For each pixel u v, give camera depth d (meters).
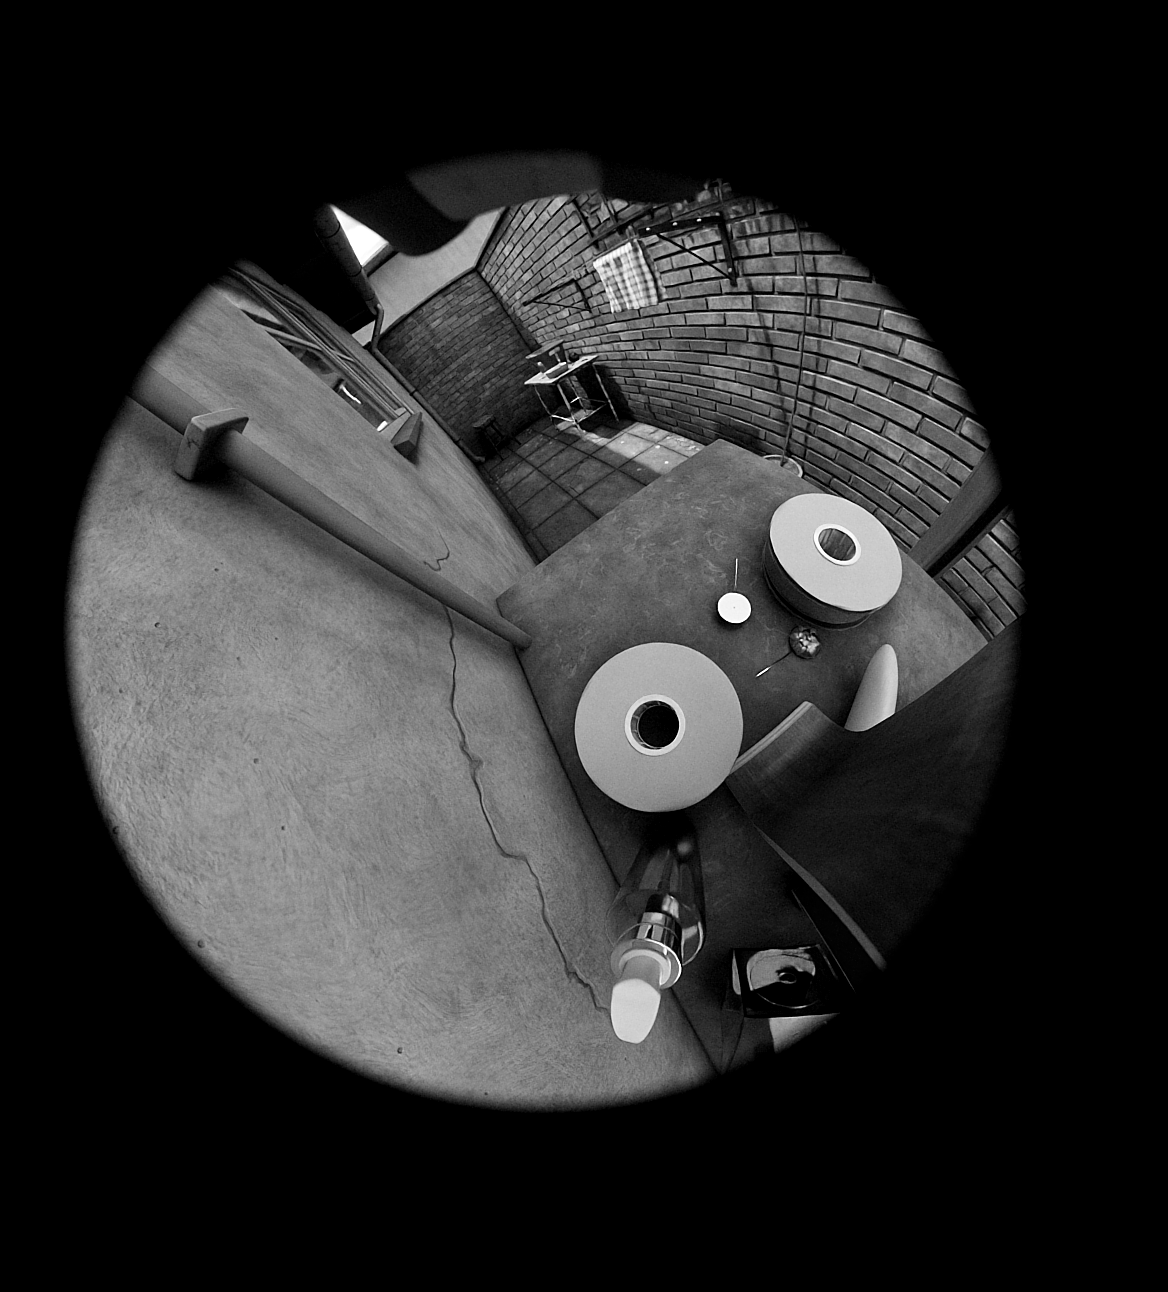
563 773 0.243
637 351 1.105
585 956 0.092
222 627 0.061
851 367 0.288
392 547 0.167
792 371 0.495
